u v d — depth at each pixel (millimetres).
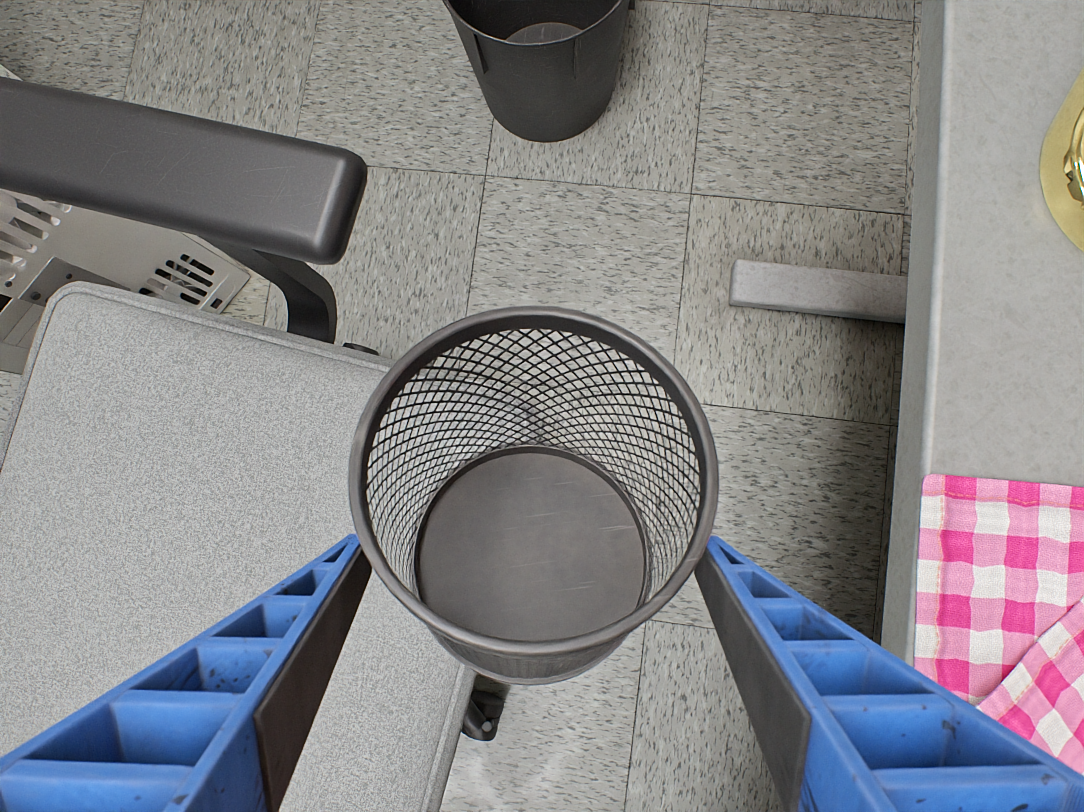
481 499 247
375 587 518
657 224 1005
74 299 572
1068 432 238
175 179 340
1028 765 84
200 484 526
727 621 135
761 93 1014
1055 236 246
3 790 82
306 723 116
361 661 512
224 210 336
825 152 998
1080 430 238
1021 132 251
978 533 235
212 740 89
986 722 92
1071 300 243
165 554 523
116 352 553
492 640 136
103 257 777
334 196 333
